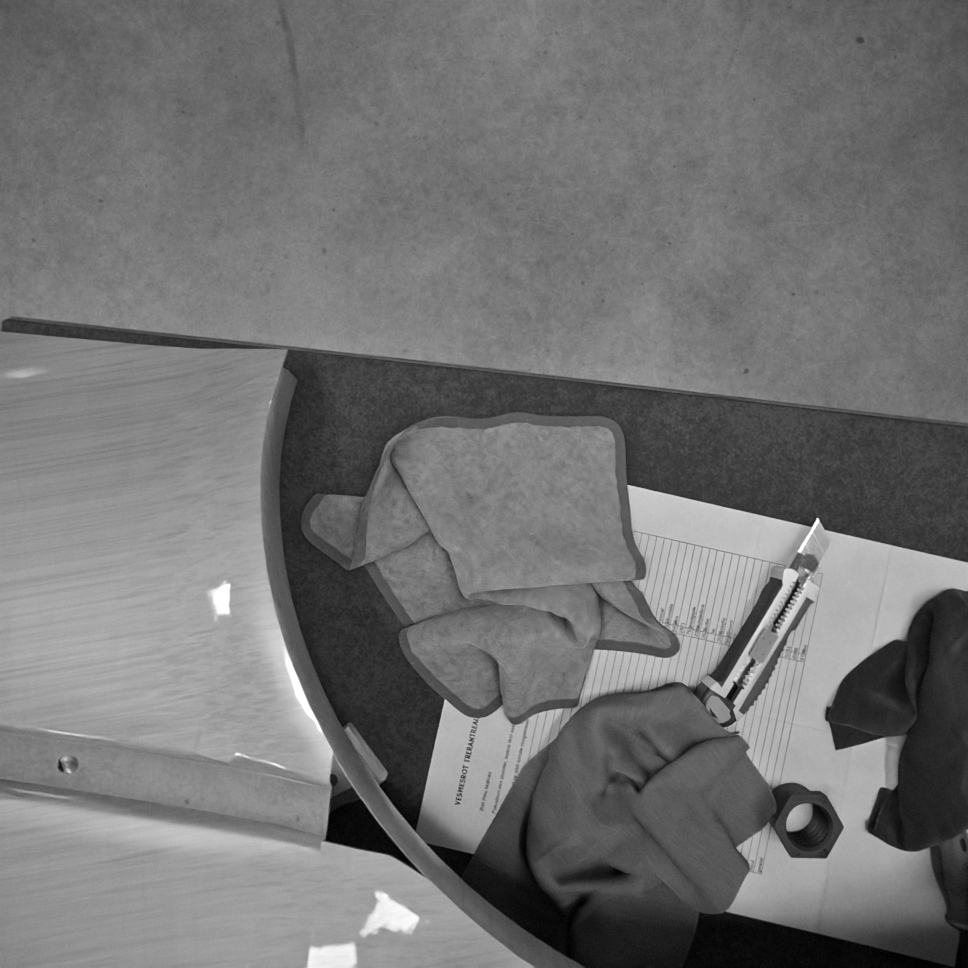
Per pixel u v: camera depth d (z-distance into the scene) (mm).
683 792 441
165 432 427
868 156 1305
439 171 1299
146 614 385
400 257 1292
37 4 1308
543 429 474
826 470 478
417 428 456
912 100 1309
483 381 479
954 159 1305
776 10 1315
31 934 350
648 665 472
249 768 360
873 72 1311
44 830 359
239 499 392
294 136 1300
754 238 1297
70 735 371
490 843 466
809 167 1303
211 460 409
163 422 430
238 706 361
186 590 384
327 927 338
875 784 470
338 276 1290
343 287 1290
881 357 1290
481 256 1293
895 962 466
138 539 400
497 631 431
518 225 1296
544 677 466
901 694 469
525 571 427
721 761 447
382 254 1292
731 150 1304
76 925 349
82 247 1290
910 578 475
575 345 1288
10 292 1286
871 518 477
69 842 357
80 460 422
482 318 1289
